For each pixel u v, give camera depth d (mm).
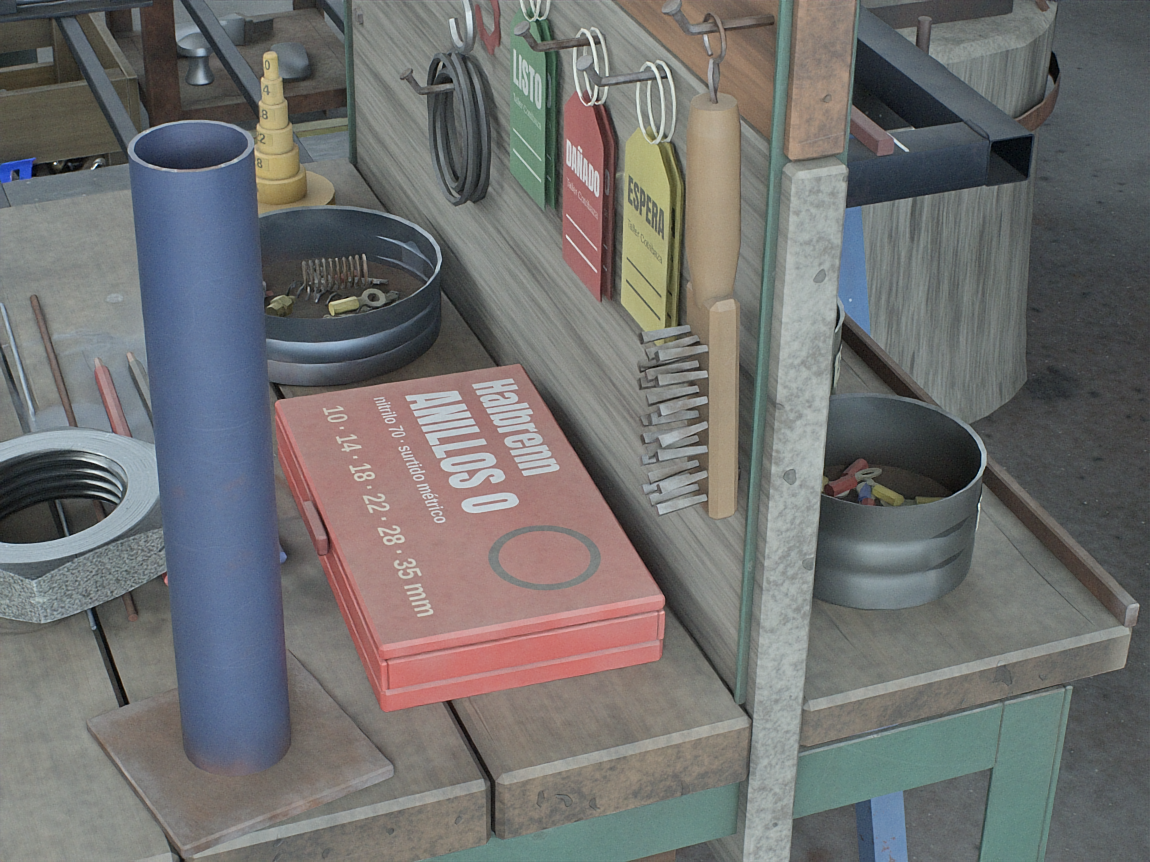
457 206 1188
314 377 1138
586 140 966
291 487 1057
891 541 969
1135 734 2344
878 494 1028
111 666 971
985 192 2715
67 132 2506
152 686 937
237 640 848
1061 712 1009
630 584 945
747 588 902
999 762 1009
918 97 1769
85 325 1193
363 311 1187
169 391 795
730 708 931
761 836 962
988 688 967
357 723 919
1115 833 2215
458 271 1207
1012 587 1006
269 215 1218
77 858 849
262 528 832
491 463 1022
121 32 3464
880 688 946
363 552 962
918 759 989
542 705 931
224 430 801
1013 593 1002
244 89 1715
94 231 1285
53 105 2485
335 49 3417
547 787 903
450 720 922
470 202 1165
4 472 1021
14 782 885
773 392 851
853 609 990
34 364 1158
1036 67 2684
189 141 785
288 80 3307
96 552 962
